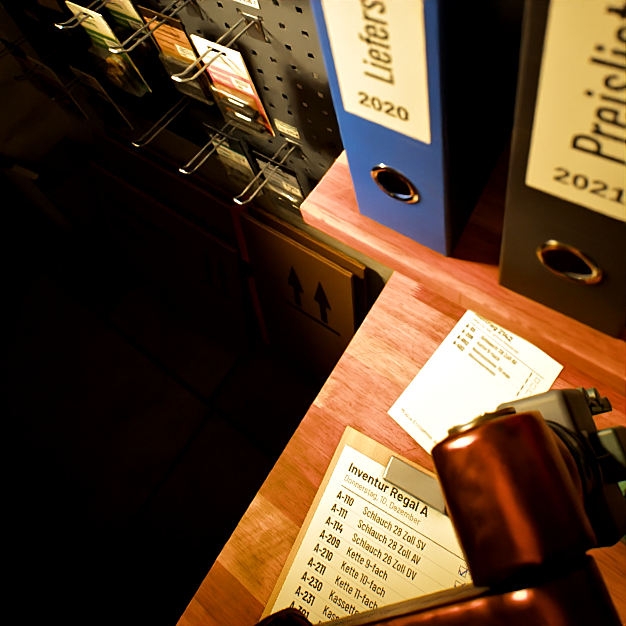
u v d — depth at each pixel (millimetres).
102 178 1751
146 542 1440
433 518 706
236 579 697
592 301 322
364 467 754
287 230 1327
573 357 340
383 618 354
